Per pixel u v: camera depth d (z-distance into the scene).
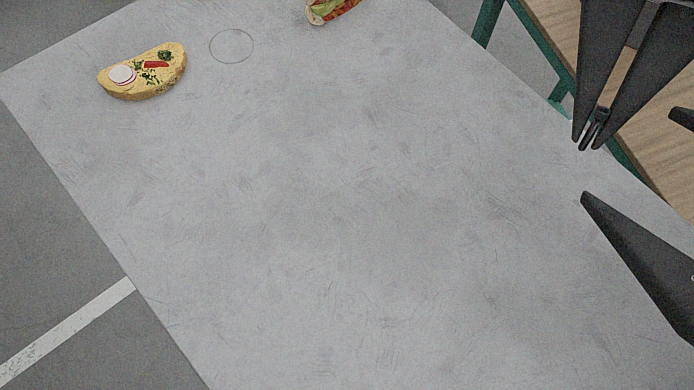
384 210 0.707
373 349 0.631
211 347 0.625
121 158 0.723
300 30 0.830
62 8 1.915
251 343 0.628
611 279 0.680
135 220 0.687
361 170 0.731
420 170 0.735
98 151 0.726
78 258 1.532
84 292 1.492
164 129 0.745
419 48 0.824
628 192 0.734
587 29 0.374
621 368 0.634
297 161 0.733
